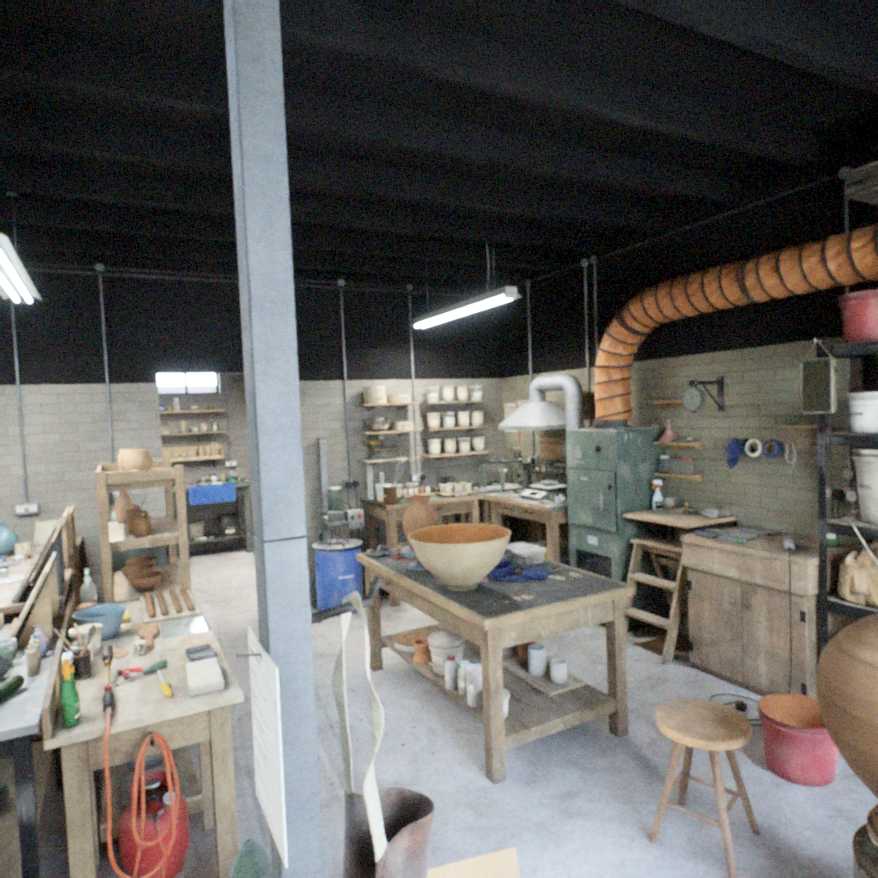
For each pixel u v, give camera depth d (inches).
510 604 114.70
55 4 81.48
